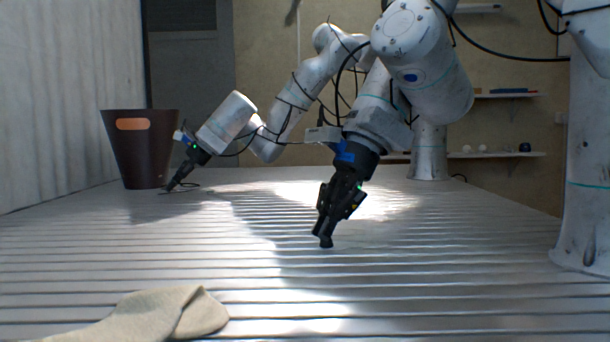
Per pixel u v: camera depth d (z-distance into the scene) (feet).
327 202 2.392
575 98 1.940
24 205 3.680
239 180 5.170
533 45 9.612
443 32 1.935
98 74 5.040
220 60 8.710
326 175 5.448
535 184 9.975
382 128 2.243
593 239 1.881
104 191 4.502
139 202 3.827
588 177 1.884
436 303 1.609
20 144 3.636
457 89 2.139
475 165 9.919
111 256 2.264
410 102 2.296
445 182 4.650
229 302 1.667
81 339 1.344
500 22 9.552
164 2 8.640
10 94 3.537
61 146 4.206
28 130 3.719
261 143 4.326
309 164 9.901
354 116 2.364
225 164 8.954
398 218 3.014
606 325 1.415
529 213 3.077
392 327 1.430
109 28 5.302
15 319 1.545
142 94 6.322
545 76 9.692
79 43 4.617
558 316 1.485
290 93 4.195
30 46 3.793
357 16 9.525
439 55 1.942
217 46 8.693
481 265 2.013
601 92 1.812
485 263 2.070
